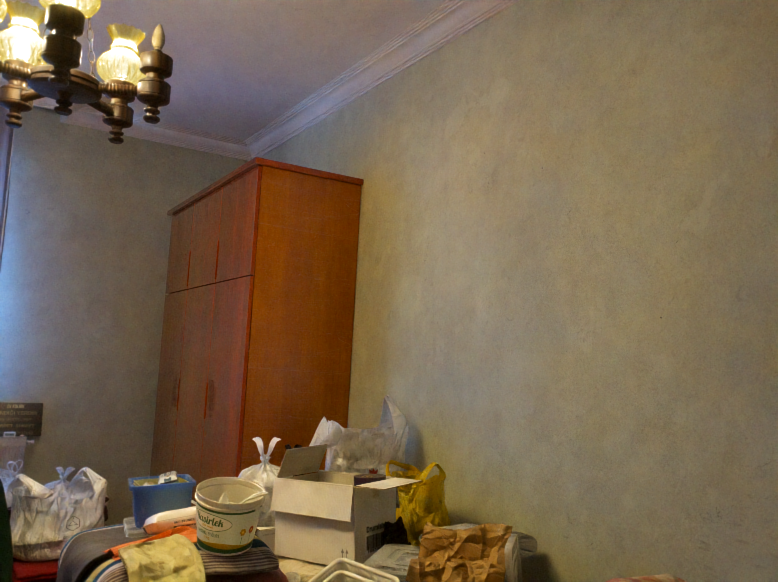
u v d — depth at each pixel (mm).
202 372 3672
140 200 4552
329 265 3420
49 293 4238
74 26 1725
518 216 2512
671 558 1859
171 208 4654
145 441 4478
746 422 1721
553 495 2237
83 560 2018
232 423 3212
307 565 2255
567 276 2279
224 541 1919
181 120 4490
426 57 3146
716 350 1808
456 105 2909
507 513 2409
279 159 4549
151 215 4583
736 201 1802
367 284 3399
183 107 4251
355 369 3416
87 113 4356
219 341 3486
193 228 4093
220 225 3659
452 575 1868
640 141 2082
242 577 1987
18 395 4118
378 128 3460
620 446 2034
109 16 3140
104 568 1853
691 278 1891
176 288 4284
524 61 2568
